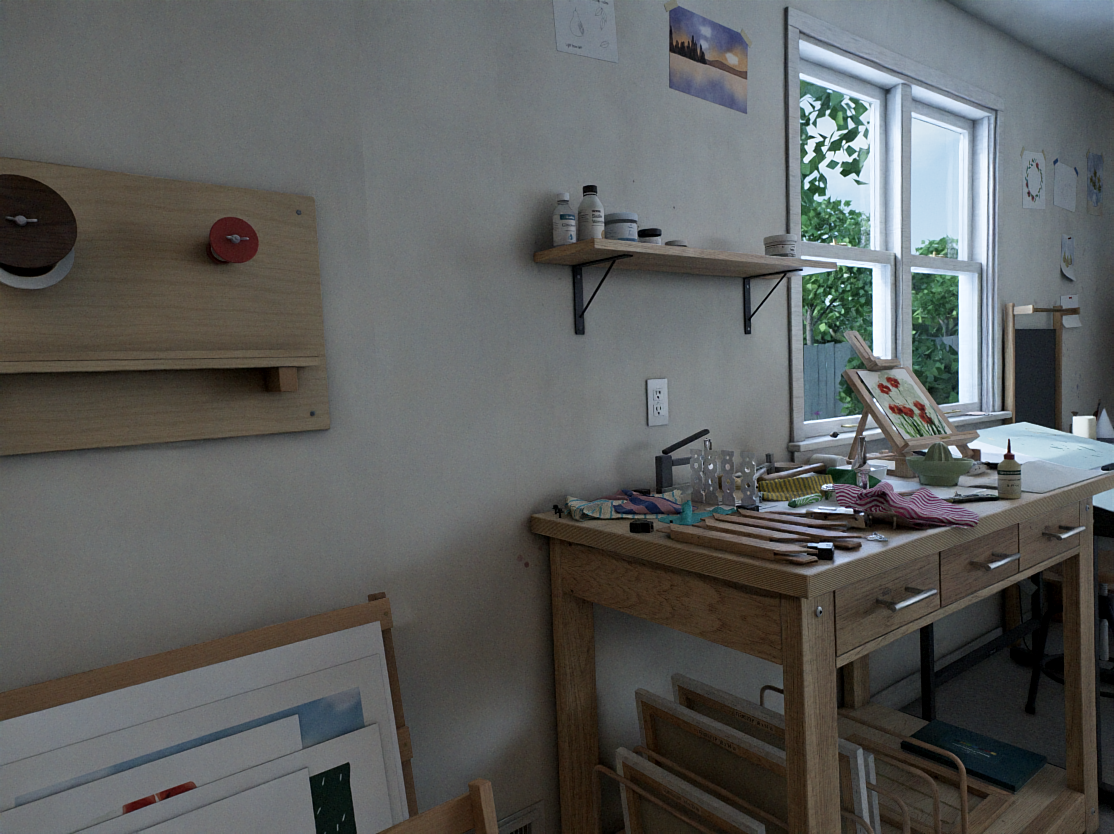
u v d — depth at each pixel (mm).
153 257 1136
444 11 1451
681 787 1414
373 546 1384
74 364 1015
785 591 1104
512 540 1579
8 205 958
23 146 1055
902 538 1266
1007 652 3061
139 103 1138
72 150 1088
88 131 1100
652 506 1536
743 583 1165
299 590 1302
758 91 2052
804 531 1259
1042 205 3259
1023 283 3169
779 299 2138
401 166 1401
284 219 1253
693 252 1614
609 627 1759
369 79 1359
